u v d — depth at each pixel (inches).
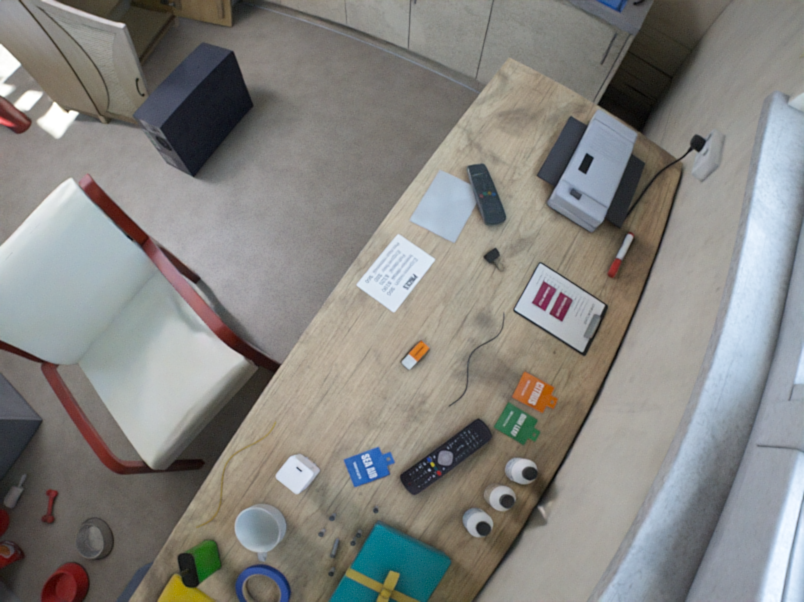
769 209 22.07
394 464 33.72
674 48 67.26
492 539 32.00
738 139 30.31
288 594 29.58
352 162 81.81
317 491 32.97
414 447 34.13
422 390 35.42
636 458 23.56
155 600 29.44
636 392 28.99
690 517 17.00
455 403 35.16
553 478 34.15
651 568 16.35
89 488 63.32
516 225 39.68
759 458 15.73
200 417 50.87
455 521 32.45
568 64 64.64
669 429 21.81
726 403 18.60
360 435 34.32
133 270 49.21
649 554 16.55
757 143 24.28
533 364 36.13
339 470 33.50
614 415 30.42
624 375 32.87
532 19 60.52
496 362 36.14
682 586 16.05
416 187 40.58
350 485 33.17
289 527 32.03
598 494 25.27
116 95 73.60
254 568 30.02
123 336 53.34
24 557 59.36
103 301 47.48
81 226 40.14
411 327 36.86
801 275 19.84
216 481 32.87
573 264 38.73
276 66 89.31
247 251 76.43
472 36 71.25
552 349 36.50
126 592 54.41
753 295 20.33
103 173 81.45
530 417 34.82
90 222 40.93
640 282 38.39
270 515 31.88
